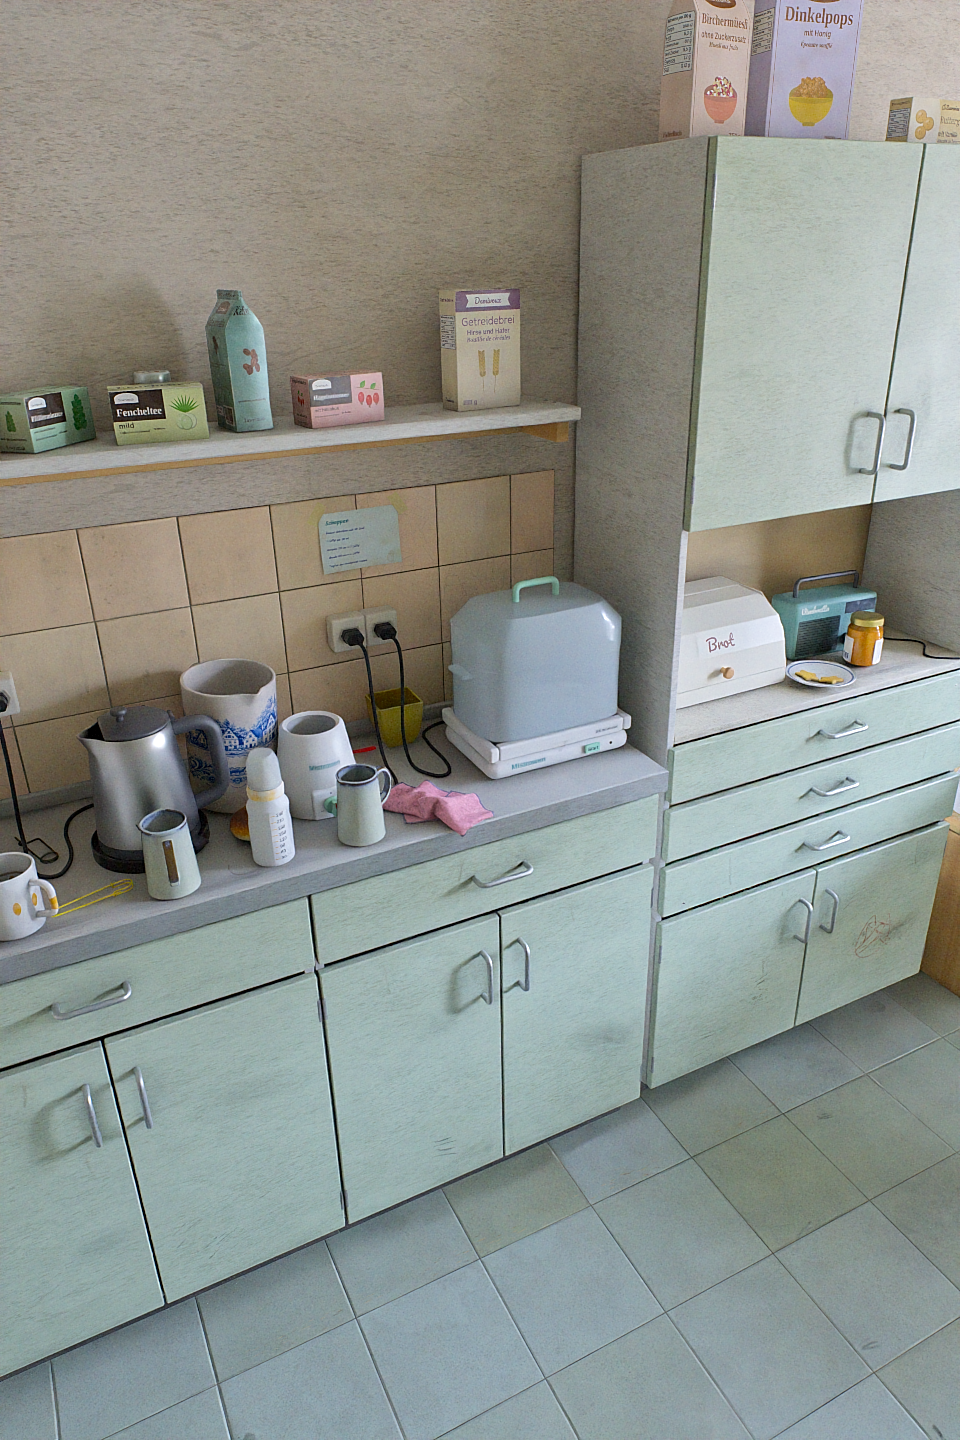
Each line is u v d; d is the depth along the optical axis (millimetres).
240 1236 1726
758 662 1972
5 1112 1424
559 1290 1825
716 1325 1760
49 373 1445
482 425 1577
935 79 1948
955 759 2204
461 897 1665
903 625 2276
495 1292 1824
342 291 1589
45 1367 1715
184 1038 1517
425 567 1835
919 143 1542
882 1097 2223
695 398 1540
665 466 1641
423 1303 1807
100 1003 1392
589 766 1769
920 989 2542
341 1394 1666
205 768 1592
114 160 1383
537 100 1615
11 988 1356
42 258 1388
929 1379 1670
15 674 1575
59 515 1523
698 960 2056
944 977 2541
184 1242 1673
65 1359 1727
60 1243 1556
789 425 1634
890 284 1620
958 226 1639
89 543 1552
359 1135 1766
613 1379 1680
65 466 1325
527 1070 1907
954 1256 1872
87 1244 1581
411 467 1755
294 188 1500
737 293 1494
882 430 1686
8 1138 1442
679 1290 1821
